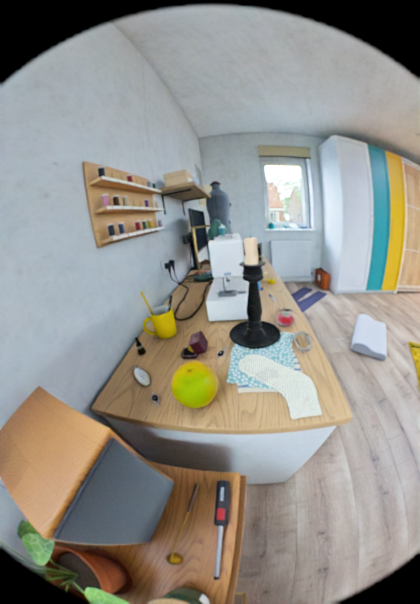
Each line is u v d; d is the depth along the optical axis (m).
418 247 1.749
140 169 0.682
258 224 2.652
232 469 0.520
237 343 0.543
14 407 0.194
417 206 1.419
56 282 0.344
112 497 0.128
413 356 1.074
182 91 0.839
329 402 0.328
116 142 0.463
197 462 0.504
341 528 0.311
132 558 0.108
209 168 2.277
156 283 0.916
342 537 0.260
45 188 0.255
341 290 2.350
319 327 1.786
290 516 0.472
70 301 0.392
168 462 0.558
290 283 2.977
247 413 0.349
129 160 0.580
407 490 0.284
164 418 0.357
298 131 1.676
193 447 0.422
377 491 0.397
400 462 0.462
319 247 2.667
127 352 0.641
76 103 0.195
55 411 0.175
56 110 0.152
